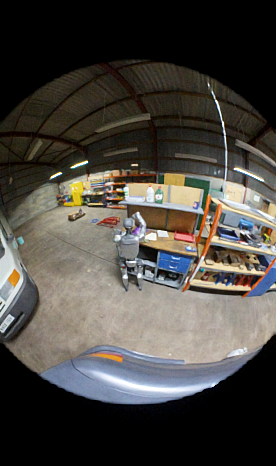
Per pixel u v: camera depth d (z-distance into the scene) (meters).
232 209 0.704
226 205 0.801
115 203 6.154
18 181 3.996
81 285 1.674
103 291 1.604
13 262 0.791
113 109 2.039
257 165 1.718
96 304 1.372
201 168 3.519
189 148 3.262
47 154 4.250
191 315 1.103
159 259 1.378
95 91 0.867
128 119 1.412
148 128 3.334
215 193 3.564
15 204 4.252
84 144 4.788
